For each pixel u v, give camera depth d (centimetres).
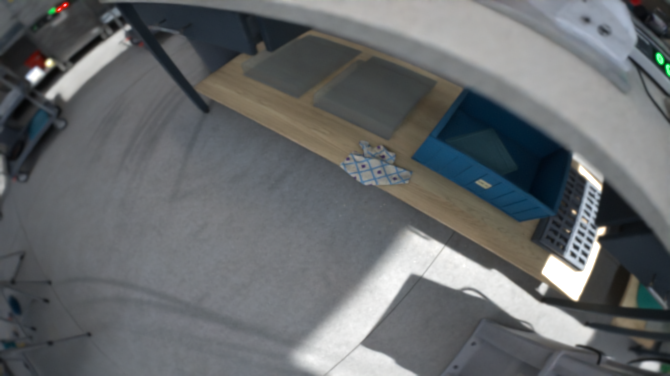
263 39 38.7
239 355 80.1
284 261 95.9
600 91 17.3
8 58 93.4
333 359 80.4
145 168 111.1
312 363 79.6
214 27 36.8
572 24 19.0
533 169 87.0
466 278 92.0
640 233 19.1
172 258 95.2
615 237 24.0
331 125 95.1
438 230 99.9
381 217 102.2
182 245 97.5
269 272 94.2
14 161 97.6
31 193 105.8
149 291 89.0
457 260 95.0
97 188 107.2
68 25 114.6
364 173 87.0
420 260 95.5
